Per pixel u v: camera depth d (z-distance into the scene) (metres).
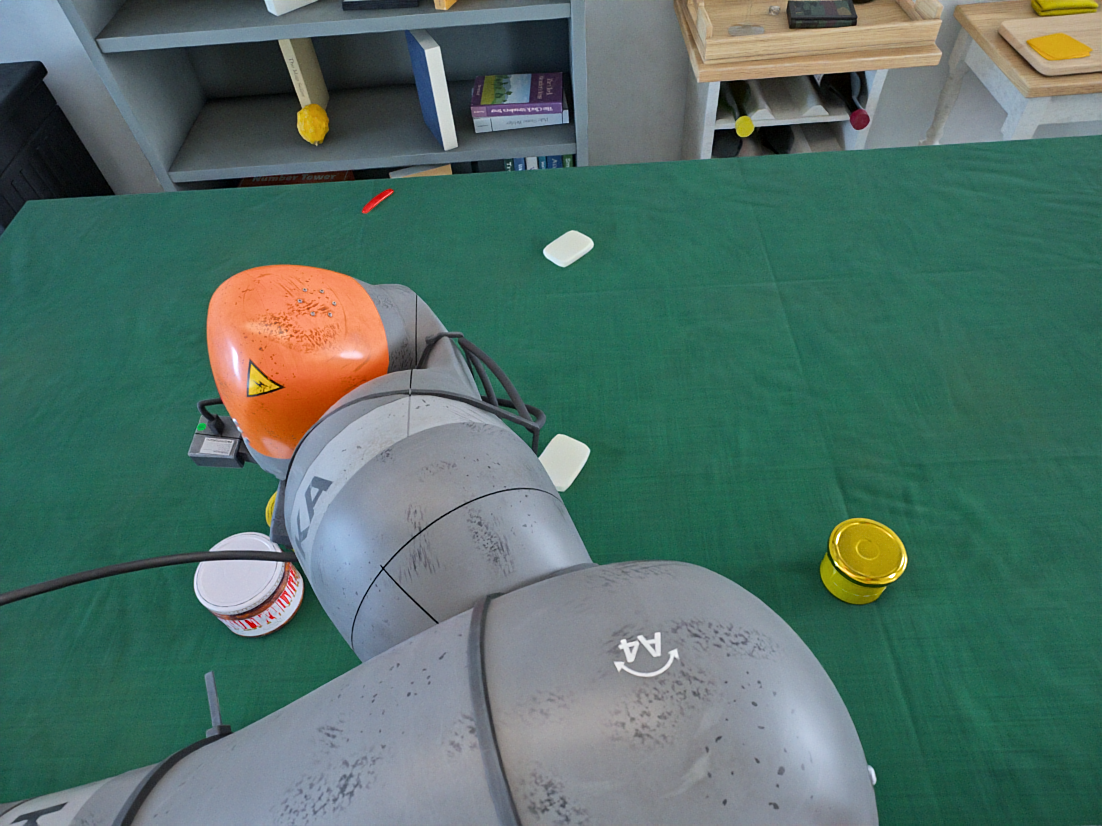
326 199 1.221
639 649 0.184
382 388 0.377
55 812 0.231
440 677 0.194
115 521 0.837
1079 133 1.789
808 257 1.056
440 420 0.353
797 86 1.523
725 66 1.286
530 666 0.185
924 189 1.141
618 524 0.796
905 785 0.619
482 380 0.493
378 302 0.511
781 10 1.395
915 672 0.678
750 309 0.995
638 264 1.068
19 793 0.658
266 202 1.226
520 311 1.020
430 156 1.430
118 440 0.914
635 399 0.906
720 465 0.837
